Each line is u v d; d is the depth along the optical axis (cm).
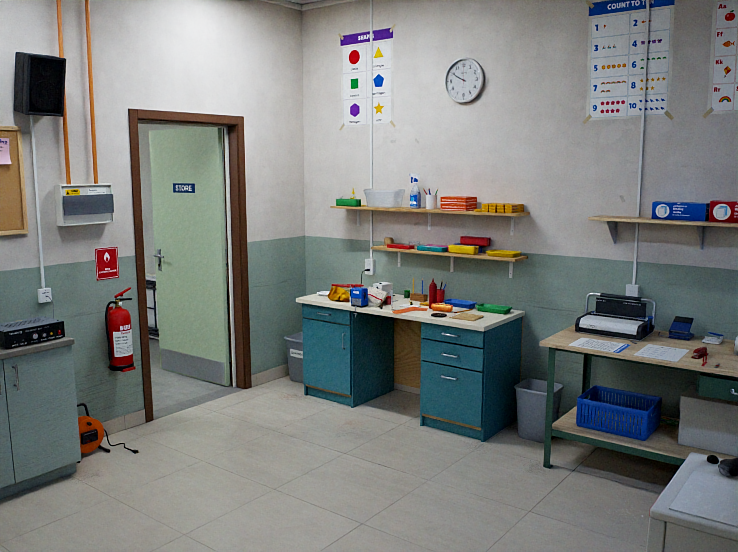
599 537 317.8
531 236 452.1
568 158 430.0
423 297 490.5
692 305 395.9
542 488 368.2
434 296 464.7
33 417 357.2
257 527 328.7
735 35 363.8
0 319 380.7
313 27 541.4
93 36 408.2
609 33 404.4
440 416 446.8
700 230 381.5
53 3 386.4
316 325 503.7
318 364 507.5
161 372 581.3
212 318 541.0
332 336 495.5
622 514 338.9
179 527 328.1
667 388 410.6
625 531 322.7
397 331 525.4
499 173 460.3
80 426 403.5
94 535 319.8
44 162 392.3
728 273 381.8
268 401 509.1
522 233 455.7
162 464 399.1
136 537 318.6
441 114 481.5
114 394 444.2
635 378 421.8
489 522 332.9
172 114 457.7
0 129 368.4
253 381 542.6
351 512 343.5
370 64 511.3
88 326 424.9
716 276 385.9
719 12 367.0
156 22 441.8
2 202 374.1
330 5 526.9
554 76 428.5
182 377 567.5
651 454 356.2
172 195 549.9
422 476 384.0
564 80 425.0
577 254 434.5
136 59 433.1
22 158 379.7
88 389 428.8
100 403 436.6
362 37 513.8
